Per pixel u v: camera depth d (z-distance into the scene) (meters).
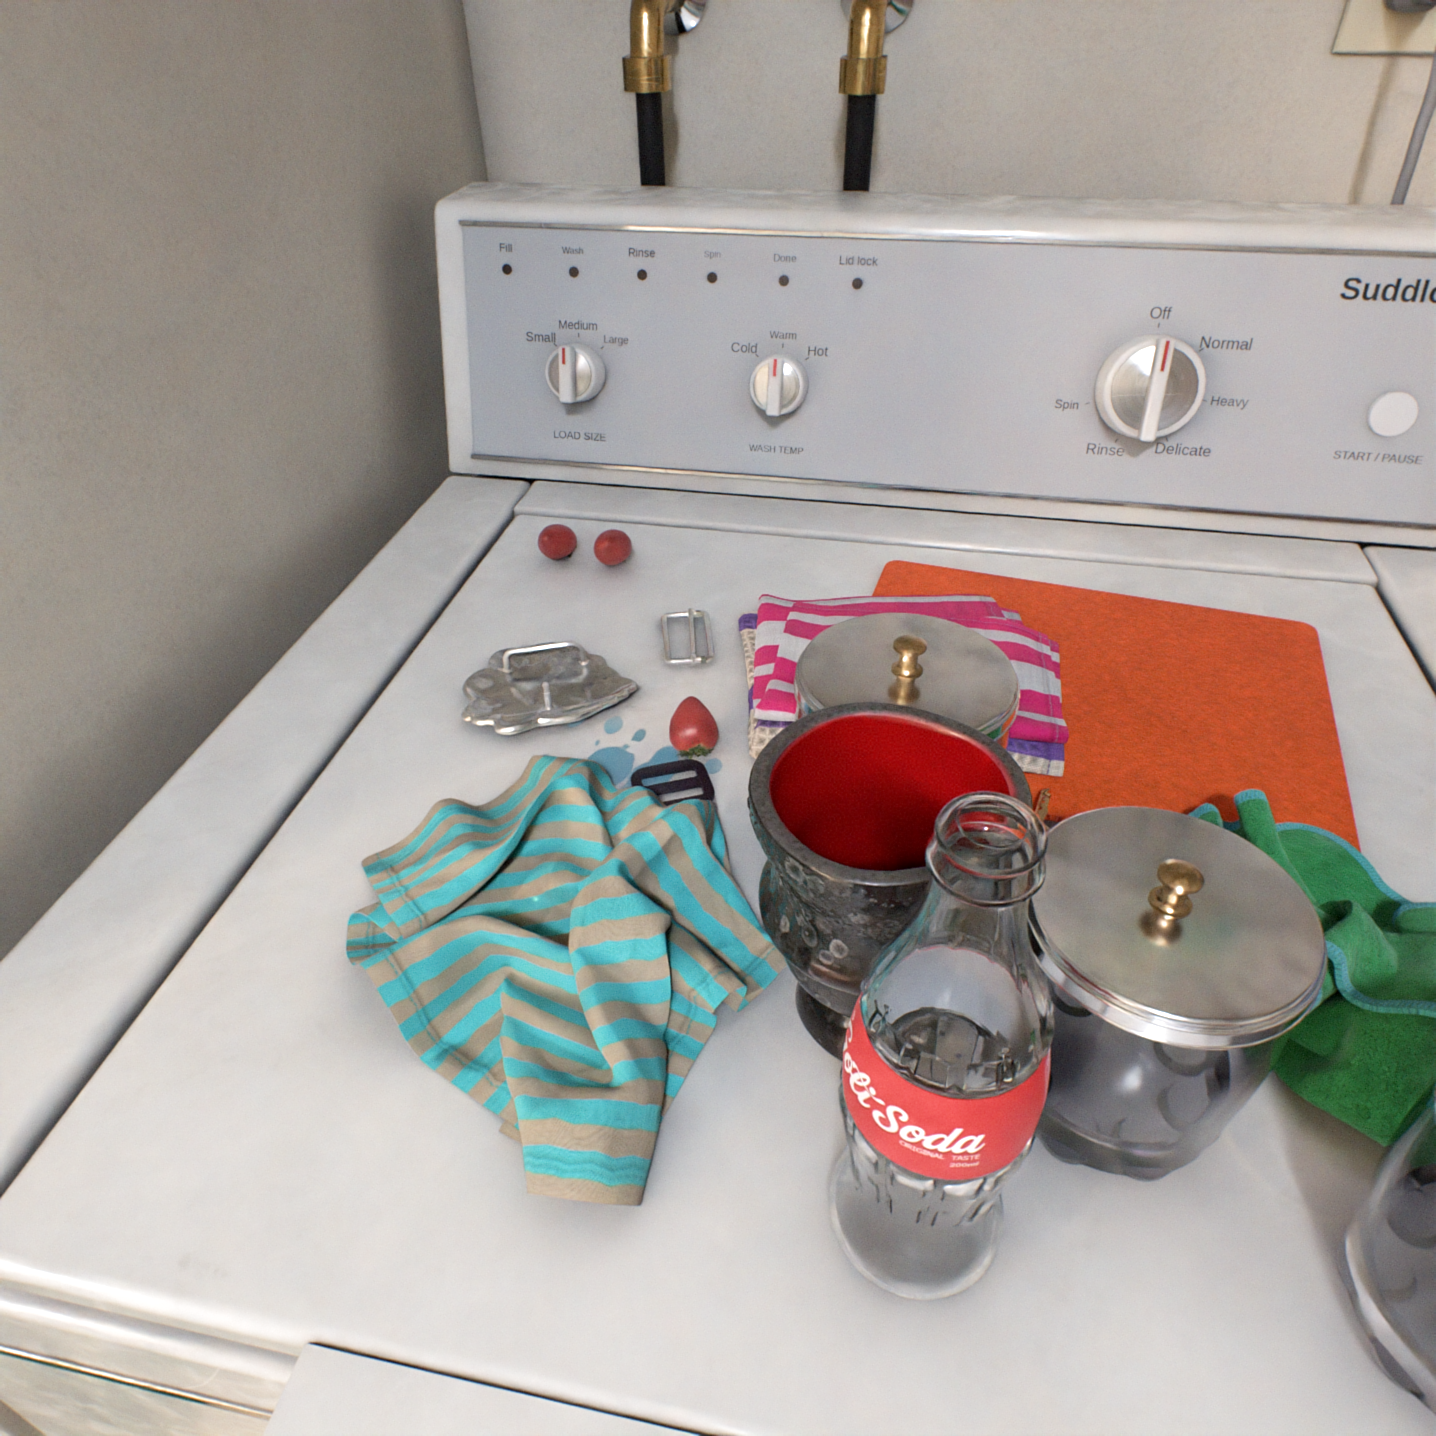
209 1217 0.323
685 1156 0.336
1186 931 0.286
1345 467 0.629
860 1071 0.250
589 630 0.581
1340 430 0.622
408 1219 0.321
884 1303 0.300
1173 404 0.612
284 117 0.586
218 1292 0.305
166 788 0.481
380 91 0.680
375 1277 0.308
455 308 0.702
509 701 0.525
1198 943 0.282
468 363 0.714
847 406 0.673
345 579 0.705
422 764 0.492
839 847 0.367
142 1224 0.321
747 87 0.775
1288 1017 0.267
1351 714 0.510
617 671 0.549
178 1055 0.369
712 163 0.812
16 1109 0.353
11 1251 0.315
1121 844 0.312
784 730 0.336
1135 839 0.314
